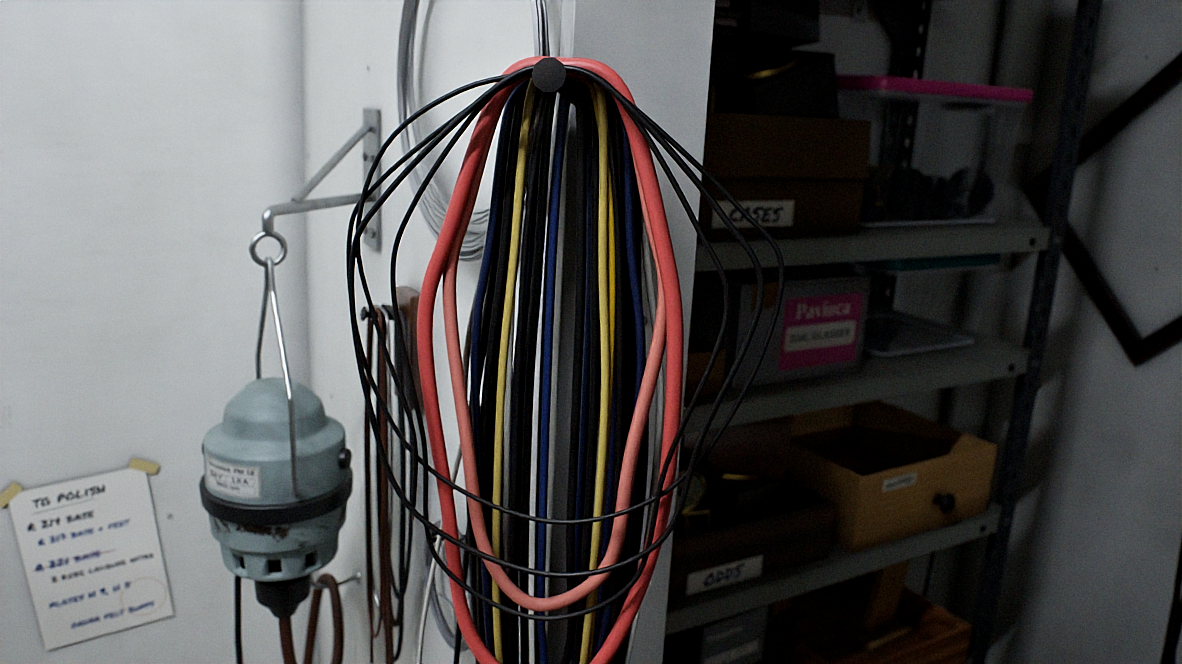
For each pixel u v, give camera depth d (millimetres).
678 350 476
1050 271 1339
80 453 1045
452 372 505
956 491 1376
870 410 1614
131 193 1008
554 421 578
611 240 485
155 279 1043
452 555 526
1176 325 1562
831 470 1303
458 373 505
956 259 1305
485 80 449
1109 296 1664
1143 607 1672
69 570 1066
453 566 528
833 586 1725
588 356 532
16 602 1046
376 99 835
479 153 469
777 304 455
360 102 878
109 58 965
